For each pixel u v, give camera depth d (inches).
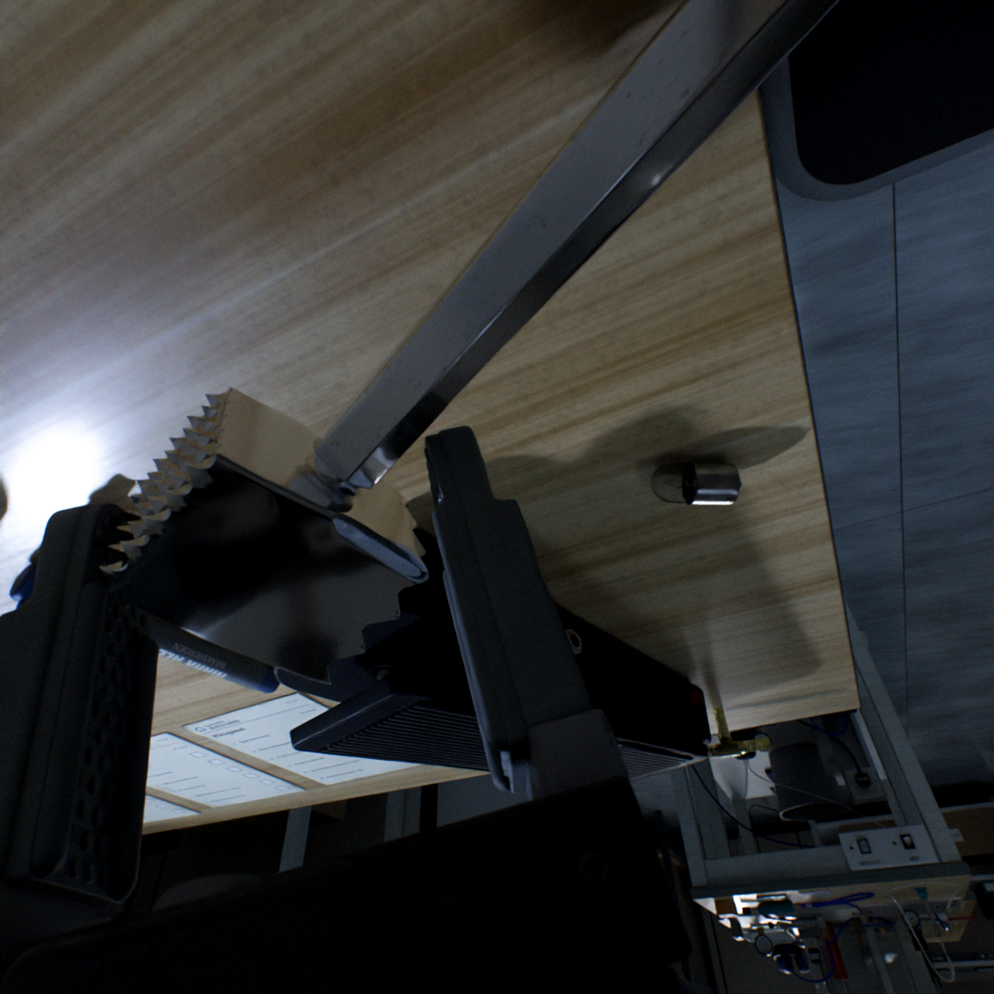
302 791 21.20
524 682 3.92
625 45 5.45
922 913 67.82
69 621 4.40
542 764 3.58
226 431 4.81
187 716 16.33
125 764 4.61
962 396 54.94
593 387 8.28
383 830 98.42
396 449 5.38
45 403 8.39
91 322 7.47
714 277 7.11
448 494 4.98
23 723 3.91
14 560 11.07
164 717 16.36
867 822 140.63
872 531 69.36
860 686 78.88
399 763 19.00
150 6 5.21
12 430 8.75
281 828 95.53
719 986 147.59
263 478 4.63
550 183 4.70
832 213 42.69
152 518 4.58
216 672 13.04
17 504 9.94
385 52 5.47
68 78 5.59
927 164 31.05
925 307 48.23
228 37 5.38
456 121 5.88
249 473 4.57
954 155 30.80
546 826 3.08
